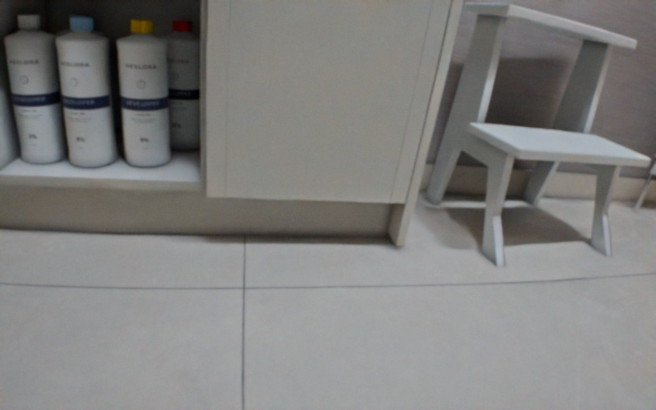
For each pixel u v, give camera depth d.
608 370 0.495
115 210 0.638
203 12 0.509
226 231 0.694
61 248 0.594
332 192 0.641
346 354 0.483
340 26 0.528
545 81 0.938
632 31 0.916
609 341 0.551
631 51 0.942
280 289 0.581
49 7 0.661
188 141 0.729
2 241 0.582
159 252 0.624
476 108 0.776
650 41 0.938
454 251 0.748
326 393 0.427
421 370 0.472
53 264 0.555
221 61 0.520
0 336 0.418
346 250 0.703
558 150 0.662
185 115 0.706
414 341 0.517
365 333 0.520
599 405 0.438
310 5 0.509
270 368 0.448
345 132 0.598
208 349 0.461
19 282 0.507
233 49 0.516
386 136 0.613
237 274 0.600
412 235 0.786
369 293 0.599
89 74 0.553
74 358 0.414
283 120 0.572
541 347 0.529
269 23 0.510
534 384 0.466
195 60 0.676
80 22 0.533
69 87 0.552
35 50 0.528
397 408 0.419
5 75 0.553
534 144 0.676
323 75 0.553
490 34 0.729
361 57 0.552
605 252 0.805
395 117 0.602
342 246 0.713
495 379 0.469
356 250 0.707
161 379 0.412
